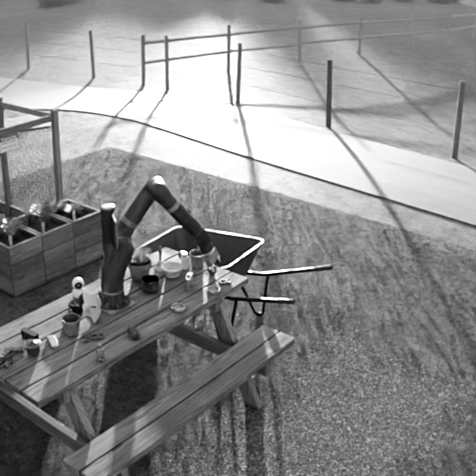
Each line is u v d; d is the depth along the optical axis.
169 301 4.239
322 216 7.424
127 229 4.188
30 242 5.705
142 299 4.252
